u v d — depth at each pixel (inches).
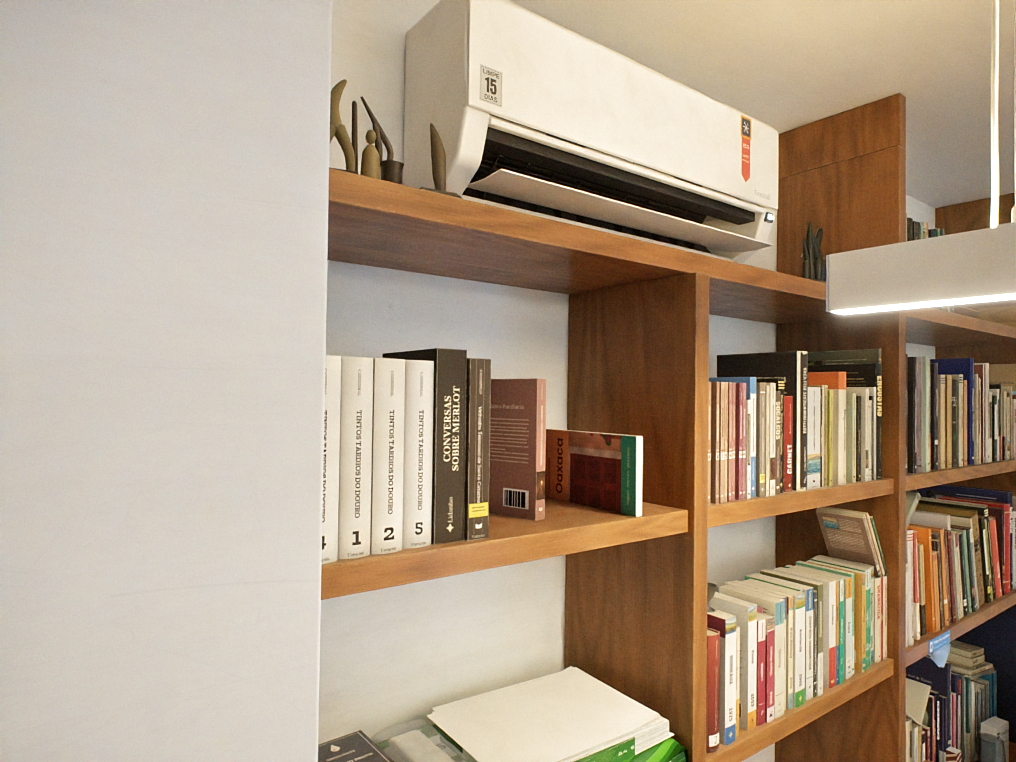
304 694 9.06
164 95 8.05
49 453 7.32
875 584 56.75
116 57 7.75
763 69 54.61
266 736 8.74
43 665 7.27
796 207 65.84
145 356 7.90
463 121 35.33
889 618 57.85
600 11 46.70
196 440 8.24
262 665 8.71
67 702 7.40
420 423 29.44
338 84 27.63
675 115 45.63
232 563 8.49
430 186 37.99
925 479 62.04
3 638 7.05
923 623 63.26
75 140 7.49
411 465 29.23
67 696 7.40
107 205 7.68
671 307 41.51
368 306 39.62
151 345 7.94
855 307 31.57
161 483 8.00
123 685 7.73
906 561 60.71
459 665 43.39
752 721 45.08
